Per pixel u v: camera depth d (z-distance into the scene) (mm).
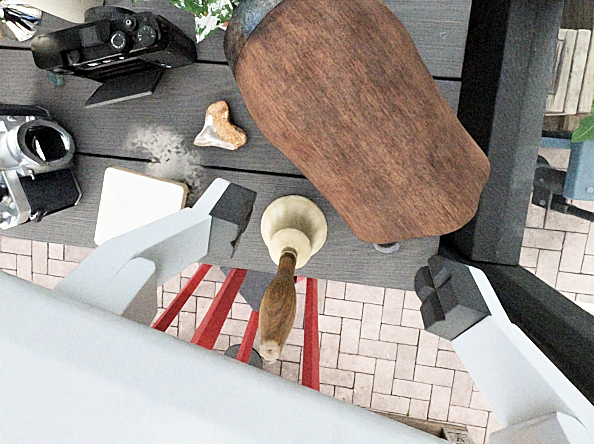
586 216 791
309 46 129
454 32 264
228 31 162
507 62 231
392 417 1315
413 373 1310
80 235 320
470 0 260
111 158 309
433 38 266
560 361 148
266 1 142
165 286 1386
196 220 65
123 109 301
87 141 309
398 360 1308
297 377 1363
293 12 135
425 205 122
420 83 135
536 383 55
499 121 235
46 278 1444
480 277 75
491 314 65
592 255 1188
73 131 309
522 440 52
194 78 291
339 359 1334
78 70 264
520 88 232
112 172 243
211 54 287
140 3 289
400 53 133
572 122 1014
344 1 135
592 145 793
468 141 142
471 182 128
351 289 1298
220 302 559
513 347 59
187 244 65
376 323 1301
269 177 293
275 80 139
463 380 1288
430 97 136
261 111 156
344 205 155
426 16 265
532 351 59
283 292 167
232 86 288
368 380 1331
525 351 58
